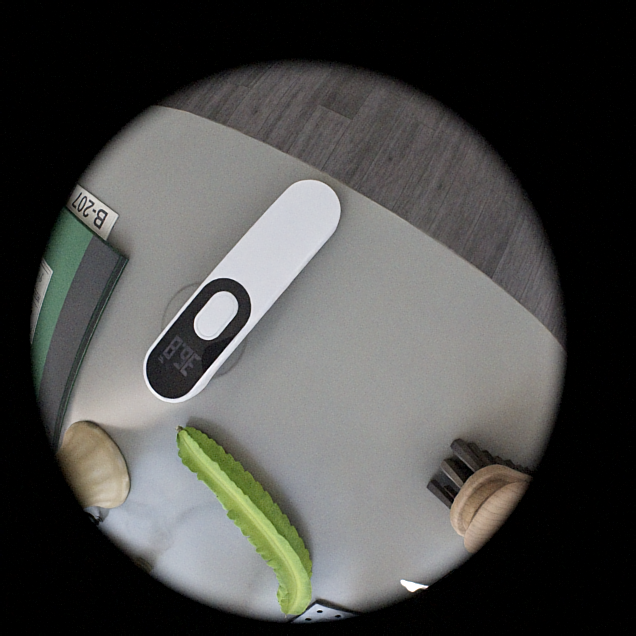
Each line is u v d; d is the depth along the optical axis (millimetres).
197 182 158
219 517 173
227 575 177
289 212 137
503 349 147
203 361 133
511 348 146
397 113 828
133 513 181
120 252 166
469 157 814
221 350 133
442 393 153
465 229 839
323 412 160
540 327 143
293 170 152
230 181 156
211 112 892
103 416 177
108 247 156
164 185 160
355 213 150
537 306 829
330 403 160
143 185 161
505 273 835
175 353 133
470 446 148
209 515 174
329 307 155
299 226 137
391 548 163
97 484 156
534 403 147
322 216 137
